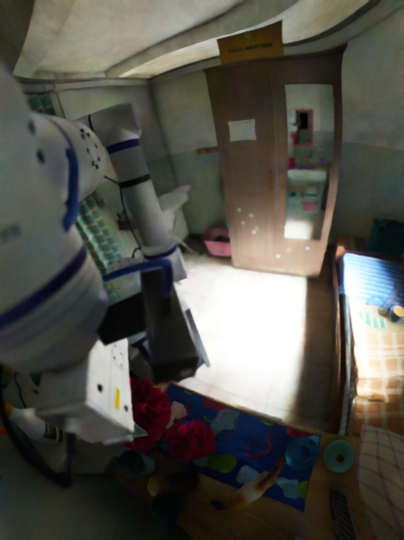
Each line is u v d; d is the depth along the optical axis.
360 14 0.870
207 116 1.780
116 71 3.120
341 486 0.335
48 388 0.114
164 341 0.121
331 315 1.560
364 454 0.490
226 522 0.330
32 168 0.078
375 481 0.424
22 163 0.071
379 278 1.235
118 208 1.740
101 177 0.223
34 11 1.297
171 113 1.884
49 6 1.279
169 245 0.799
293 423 1.034
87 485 0.352
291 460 0.420
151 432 0.230
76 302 0.108
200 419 0.572
